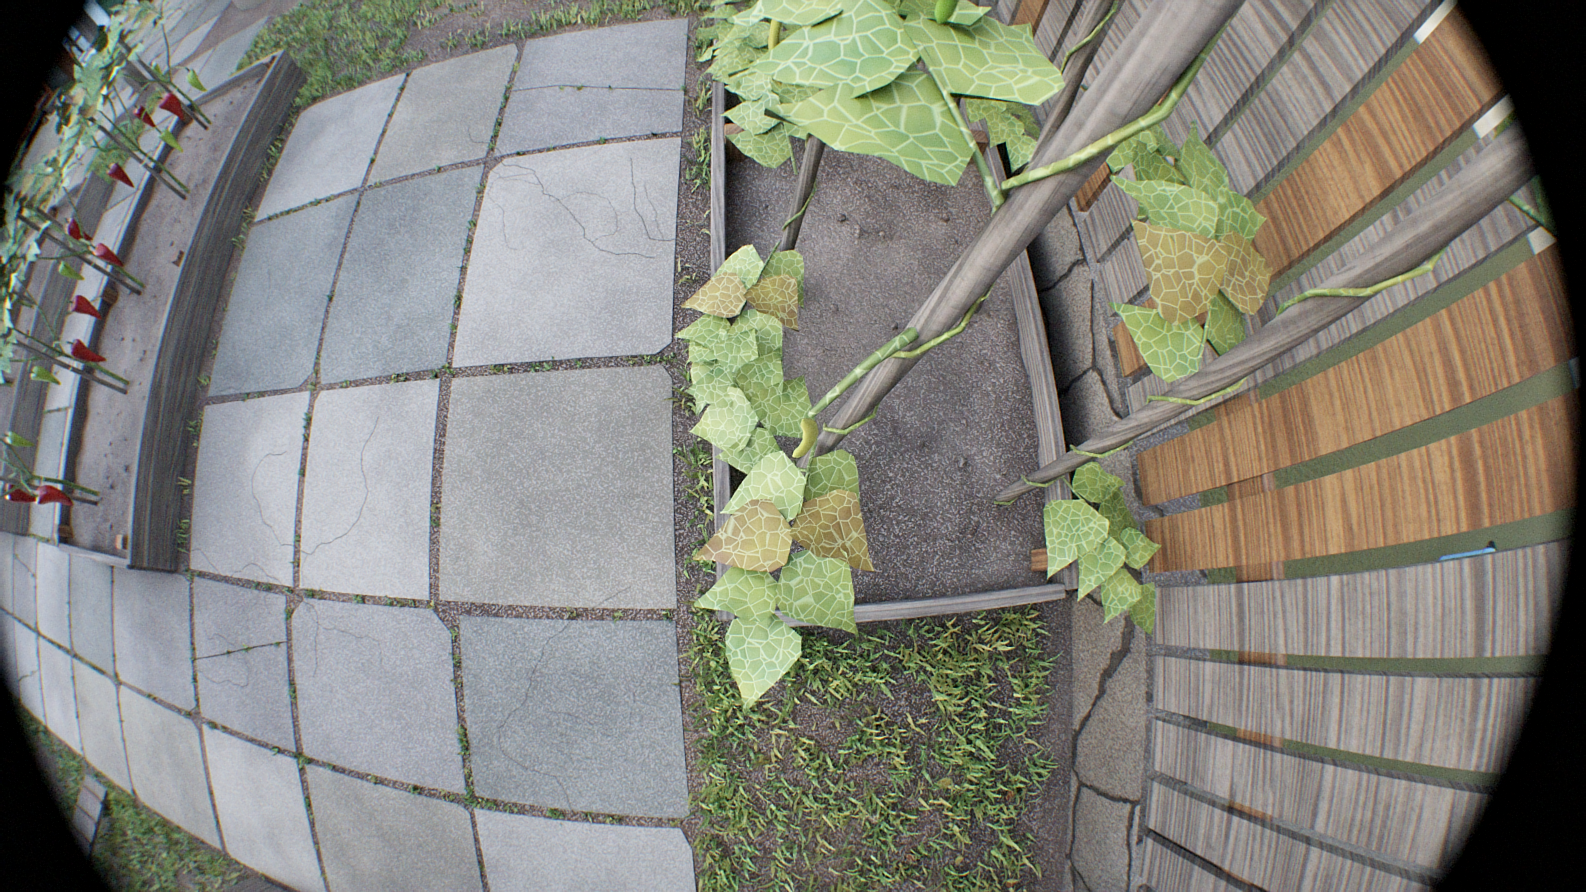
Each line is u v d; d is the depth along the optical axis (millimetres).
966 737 1045
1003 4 1117
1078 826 939
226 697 1000
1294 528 508
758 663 585
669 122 1394
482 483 1163
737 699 1067
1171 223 423
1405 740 276
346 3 1678
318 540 1121
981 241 275
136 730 926
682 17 1519
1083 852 894
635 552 1134
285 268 1309
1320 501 465
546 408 1204
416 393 1212
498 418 1198
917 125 240
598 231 1309
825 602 610
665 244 1299
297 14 1678
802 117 241
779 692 1072
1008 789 987
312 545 1118
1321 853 335
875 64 240
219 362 1237
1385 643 339
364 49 1550
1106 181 897
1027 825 989
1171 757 696
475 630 1087
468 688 1055
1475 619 224
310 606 1080
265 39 1668
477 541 1133
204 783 919
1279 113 445
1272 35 408
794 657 577
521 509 1151
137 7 720
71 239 810
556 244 1302
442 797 979
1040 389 1029
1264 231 526
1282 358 526
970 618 1106
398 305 1269
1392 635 331
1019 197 235
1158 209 436
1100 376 990
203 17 1886
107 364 1097
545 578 1118
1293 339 263
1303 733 434
